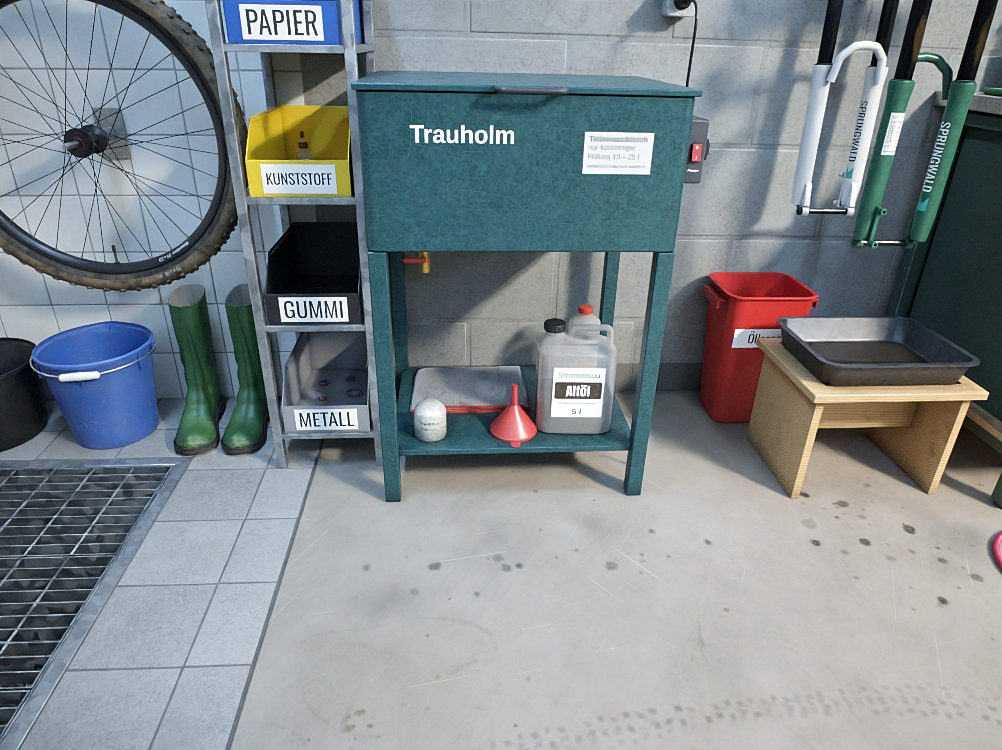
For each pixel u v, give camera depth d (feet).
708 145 4.316
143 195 5.650
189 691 3.641
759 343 5.695
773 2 5.328
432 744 3.405
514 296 6.320
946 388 4.965
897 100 4.484
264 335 4.991
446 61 5.353
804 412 5.095
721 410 6.284
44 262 5.327
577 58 5.415
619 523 5.012
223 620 4.092
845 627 4.153
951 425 5.140
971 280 5.677
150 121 5.387
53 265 5.347
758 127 5.772
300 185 4.539
